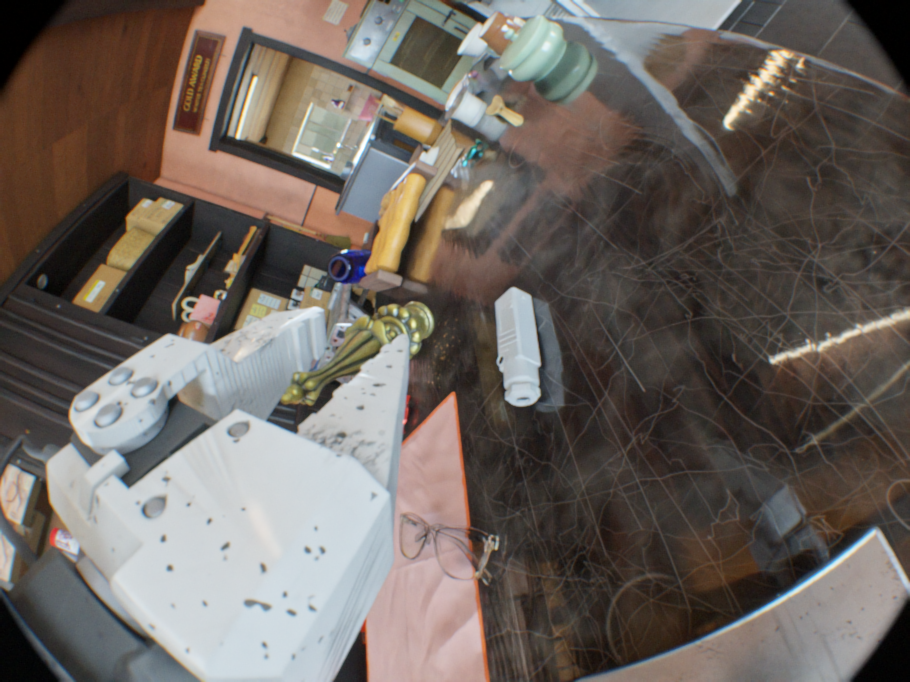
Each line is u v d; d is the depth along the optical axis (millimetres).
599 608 156
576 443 215
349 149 5544
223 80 1937
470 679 208
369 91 4833
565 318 258
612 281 226
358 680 394
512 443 269
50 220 1134
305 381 94
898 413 66
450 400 371
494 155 465
